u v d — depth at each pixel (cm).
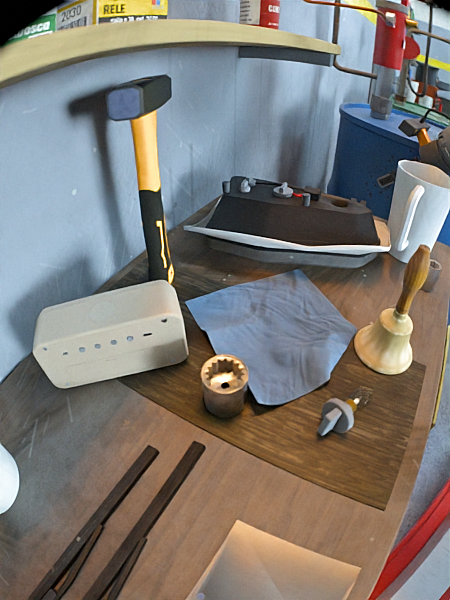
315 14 66.1
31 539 24.3
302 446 34.1
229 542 27.1
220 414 35.7
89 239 44.4
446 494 87.0
